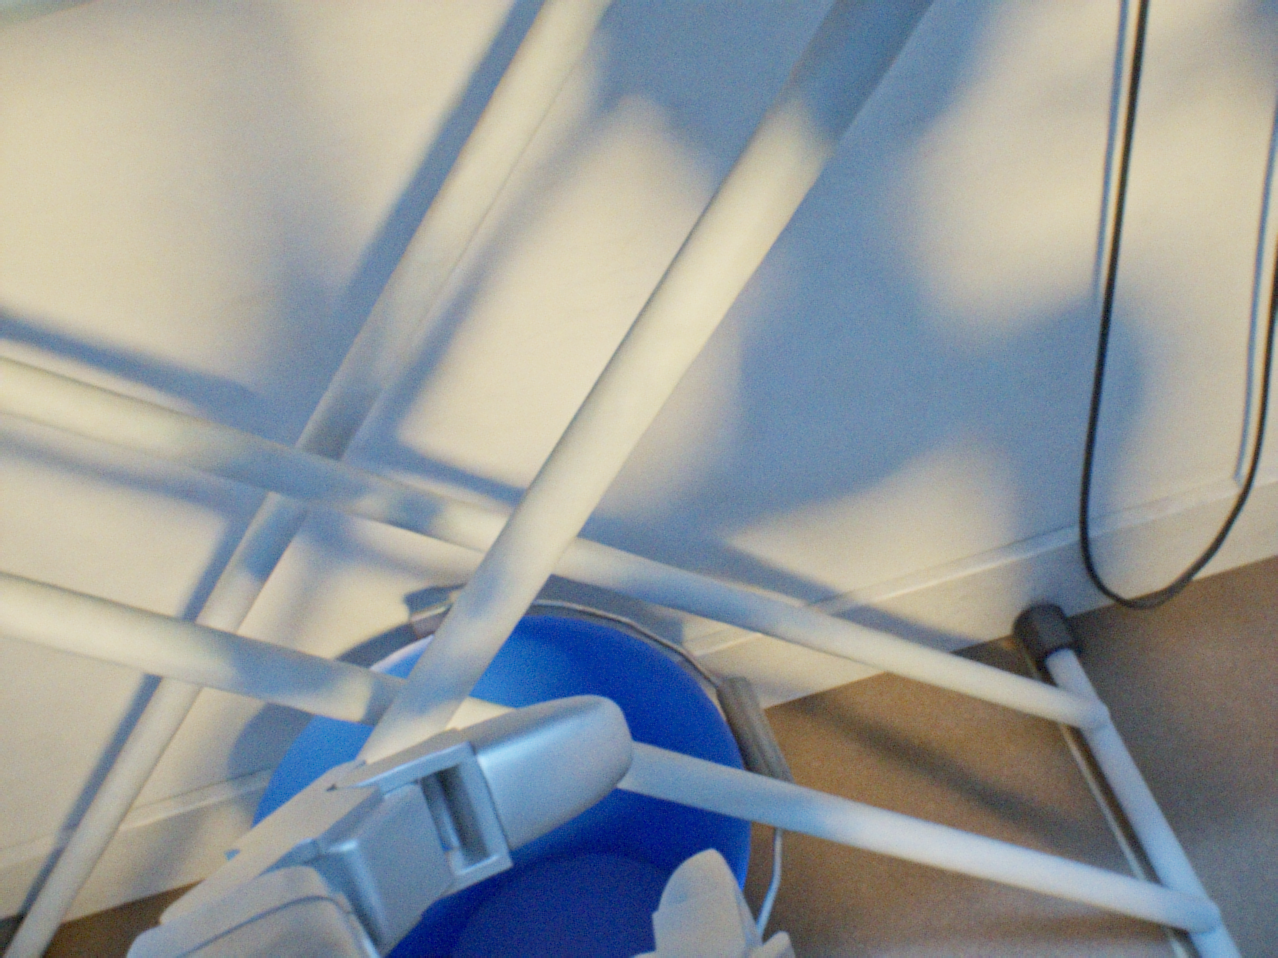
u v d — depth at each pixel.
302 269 0.720
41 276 0.689
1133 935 0.939
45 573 0.834
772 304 0.811
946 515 0.994
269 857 0.239
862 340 0.849
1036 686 0.955
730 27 0.676
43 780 0.978
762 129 0.384
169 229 0.686
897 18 0.359
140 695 0.935
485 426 0.829
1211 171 0.815
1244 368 0.951
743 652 1.033
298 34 0.629
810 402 0.878
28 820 1.007
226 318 0.731
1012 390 0.913
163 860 1.056
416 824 0.256
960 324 0.858
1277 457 1.034
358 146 0.676
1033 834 0.995
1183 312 0.897
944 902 0.975
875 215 0.781
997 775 1.028
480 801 0.269
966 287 0.837
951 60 0.718
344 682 0.553
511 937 1.000
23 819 1.005
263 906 0.213
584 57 0.669
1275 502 1.049
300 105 0.654
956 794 1.024
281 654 0.541
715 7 0.666
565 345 0.797
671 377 0.424
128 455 0.783
